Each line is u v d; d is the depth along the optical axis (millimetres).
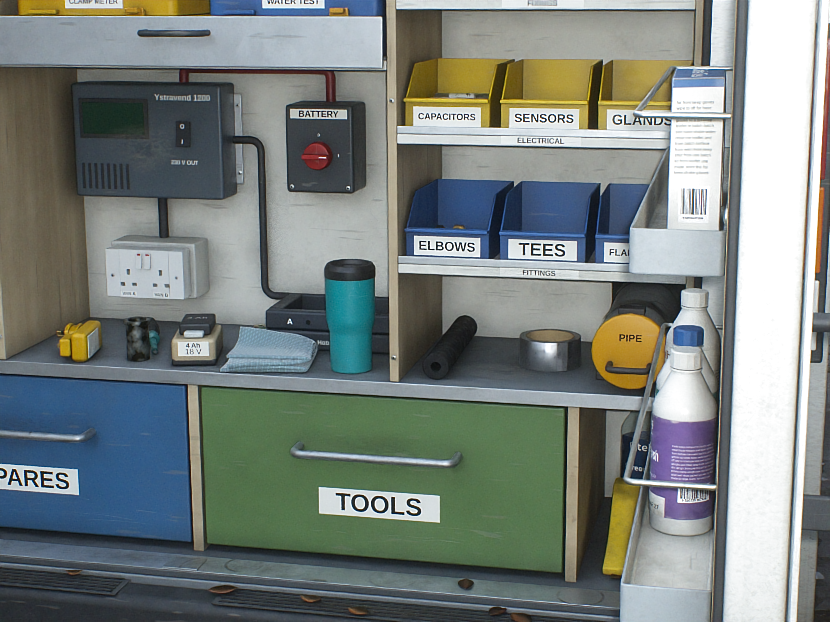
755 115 1150
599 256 2315
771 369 1189
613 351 2308
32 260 2626
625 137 2237
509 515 2405
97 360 2544
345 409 2430
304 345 2533
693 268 1281
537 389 2355
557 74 2477
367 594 2394
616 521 2516
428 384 2388
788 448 1201
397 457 2379
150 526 2555
